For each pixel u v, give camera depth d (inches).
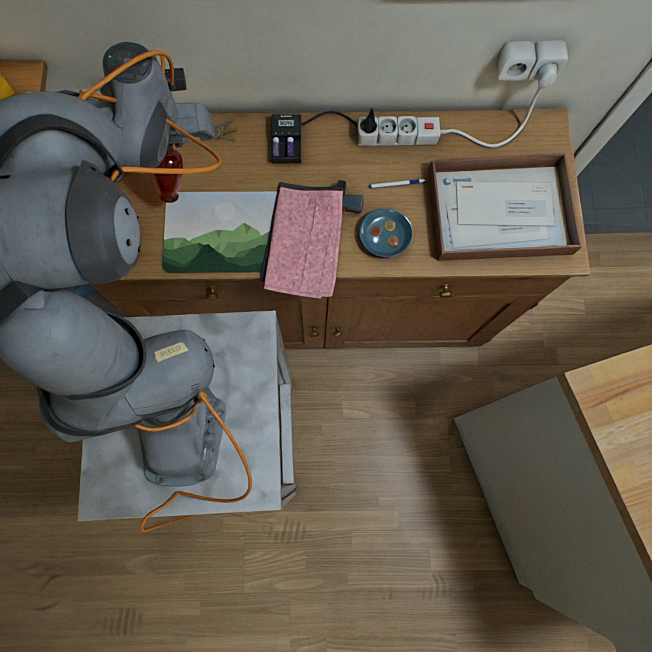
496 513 74.49
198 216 51.12
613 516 44.51
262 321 47.37
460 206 51.07
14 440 79.29
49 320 21.54
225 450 44.61
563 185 51.18
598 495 45.76
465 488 77.71
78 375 23.38
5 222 19.77
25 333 21.29
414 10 43.34
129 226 21.28
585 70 50.11
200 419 41.71
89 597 74.12
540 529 60.73
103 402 27.19
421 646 72.70
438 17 44.03
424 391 81.17
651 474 42.80
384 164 52.64
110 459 44.42
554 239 50.42
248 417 45.28
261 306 61.06
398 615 73.61
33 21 44.14
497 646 72.75
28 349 21.34
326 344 77.75
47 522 76.49
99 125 24.81
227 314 47.52
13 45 46.53
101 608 73.78
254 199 51.57
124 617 73.51
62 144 21.94
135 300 57.55
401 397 80.94
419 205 51.56
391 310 63.11
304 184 52.09
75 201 20.04
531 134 53.46
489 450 68.97
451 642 72.84
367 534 76.14
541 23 44.86
